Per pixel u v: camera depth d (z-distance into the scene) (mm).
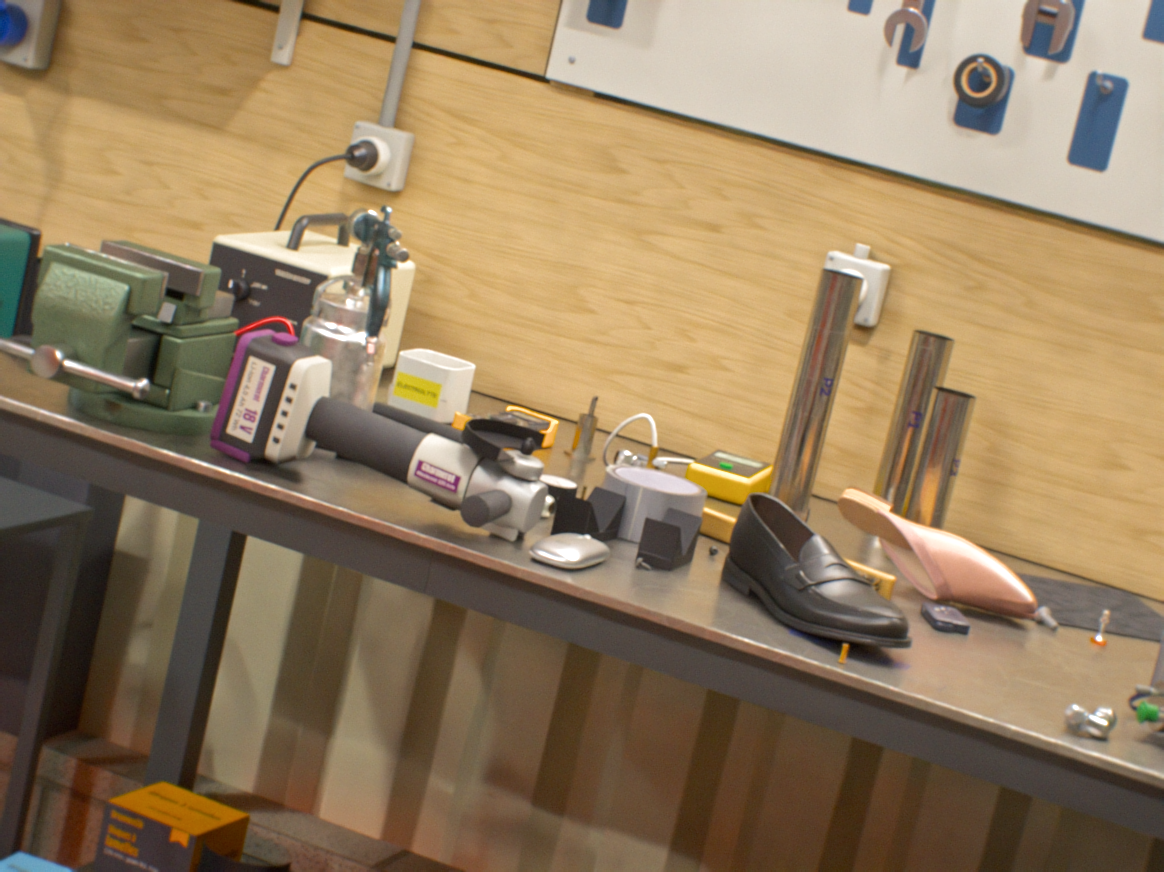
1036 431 3714
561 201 3918
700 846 4097
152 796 4001
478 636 4196
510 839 4160
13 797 4185
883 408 3783
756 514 3219
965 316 3735
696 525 3303
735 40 3794
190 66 4098
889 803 3998
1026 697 3061
